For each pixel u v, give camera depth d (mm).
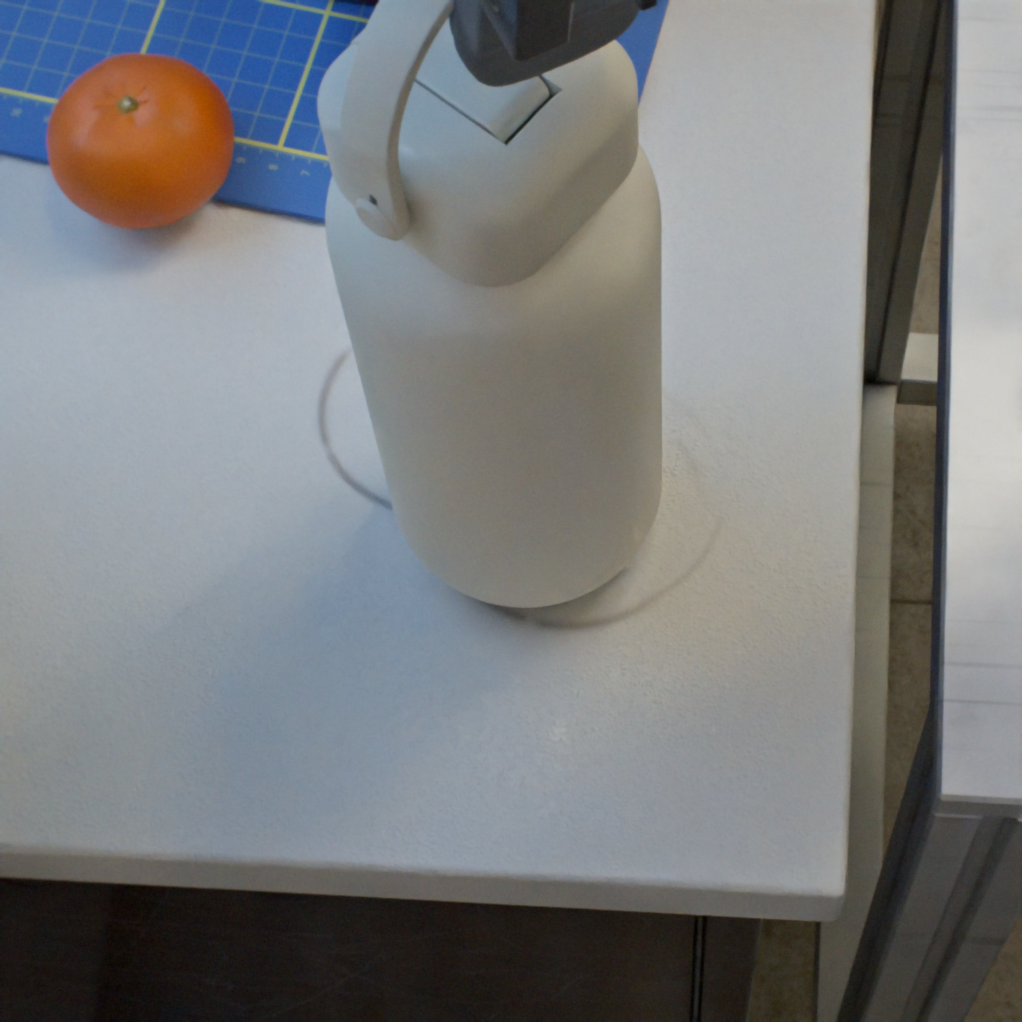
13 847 667
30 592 695
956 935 872
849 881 1468
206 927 775
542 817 671
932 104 1297
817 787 675
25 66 757
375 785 674
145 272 734
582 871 665
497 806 672
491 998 848
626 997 836
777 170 750
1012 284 776
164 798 672
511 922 749
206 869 672
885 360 1567
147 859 667
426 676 686
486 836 669
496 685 686
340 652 689
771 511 707
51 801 671
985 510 746
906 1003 957
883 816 1628
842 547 703
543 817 671
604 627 692
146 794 672
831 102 759
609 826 670
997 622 732
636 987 821
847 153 752
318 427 715
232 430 715
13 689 684
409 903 734
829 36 769
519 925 752
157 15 765
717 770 677
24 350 724
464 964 803
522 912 737
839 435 716
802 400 720
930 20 1240
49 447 712
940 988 930
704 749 679
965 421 757
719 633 692
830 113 758
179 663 687
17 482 708
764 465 712
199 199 721
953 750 717
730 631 692
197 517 704
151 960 822
